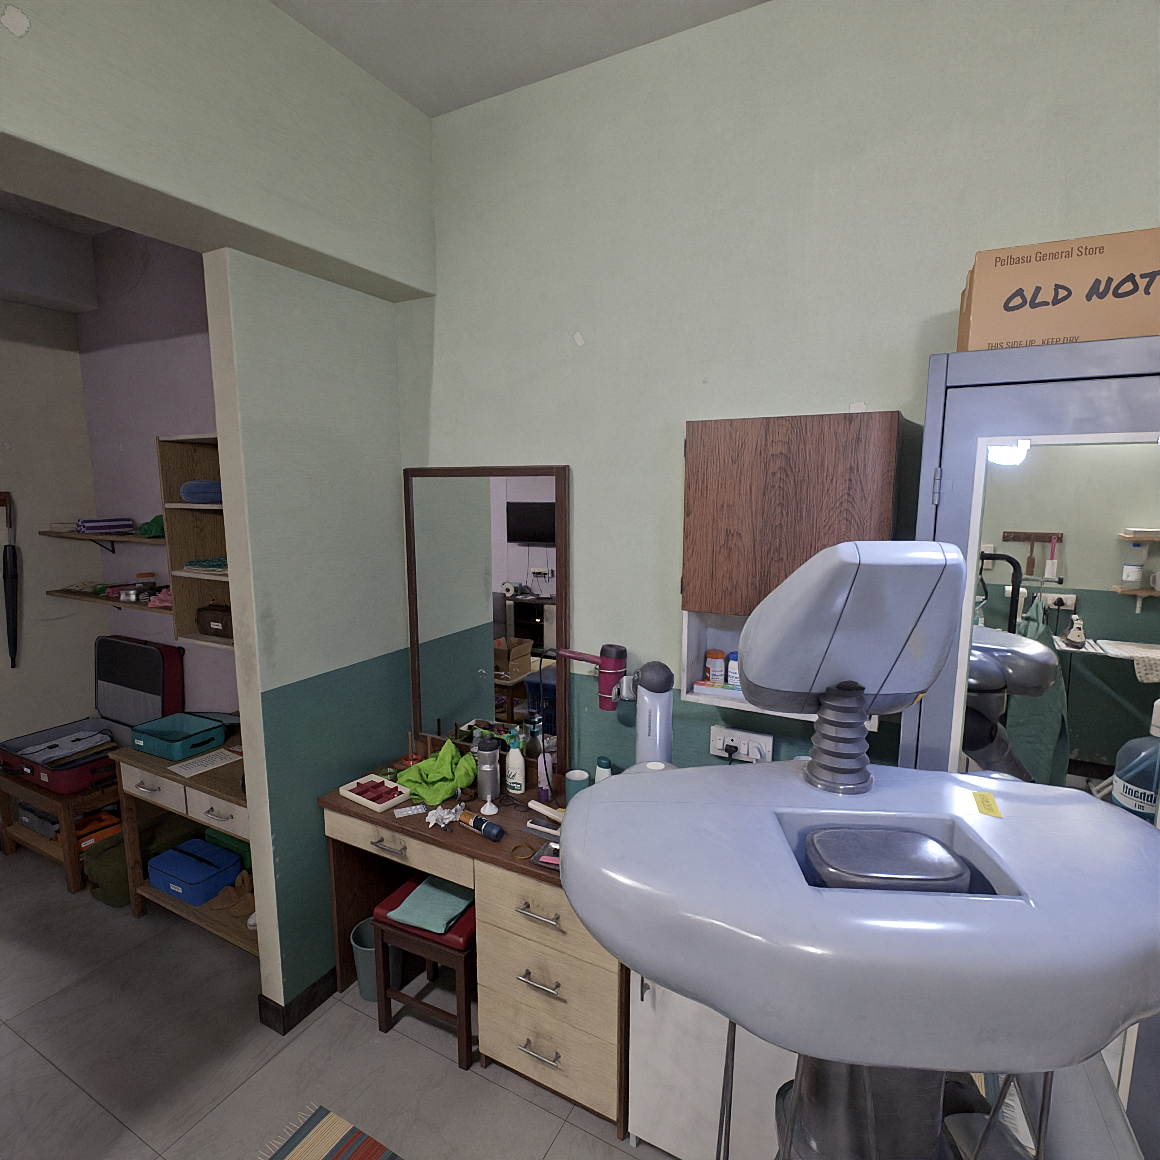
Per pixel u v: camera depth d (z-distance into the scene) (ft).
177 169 4.770
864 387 5.343
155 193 4.720
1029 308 3.692
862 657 2.339
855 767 2.461
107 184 4.578
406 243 6.815
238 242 5.672
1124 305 3.510
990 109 4.716
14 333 10.138
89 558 11.262
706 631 6.216
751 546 5.296
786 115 5.356
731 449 5.271
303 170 5.686
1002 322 3.757
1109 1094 2.166
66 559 10.963
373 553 7.556
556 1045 5.946
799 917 1.801
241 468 6.075
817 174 5.304
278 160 5.471
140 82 4.517
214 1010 7.253
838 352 5.401
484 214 6.840
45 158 4.213
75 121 4.203
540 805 6.372
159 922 8.715
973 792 2.463
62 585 10.938
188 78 4.793
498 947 6.131
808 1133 2.200
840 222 5.270
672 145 5.825
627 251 6.152
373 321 7.311
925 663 2.359
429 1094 6.250
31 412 10.399
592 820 2.307
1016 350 3.412
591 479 6.646
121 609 11.334
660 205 5.946
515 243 6.710
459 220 6.997
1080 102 4.477
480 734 7.435
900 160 5.019
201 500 8.469
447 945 6.368
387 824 6.573
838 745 2.475
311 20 5.521
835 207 5.273
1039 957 1.699
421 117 6.876
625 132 6.013
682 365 6.042
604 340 6.380
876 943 1.733
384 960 6.837
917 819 2.305
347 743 7.413
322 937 7.292
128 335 10.174
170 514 8.851
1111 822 2.259
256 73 5.248
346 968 7.532
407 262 6.846
